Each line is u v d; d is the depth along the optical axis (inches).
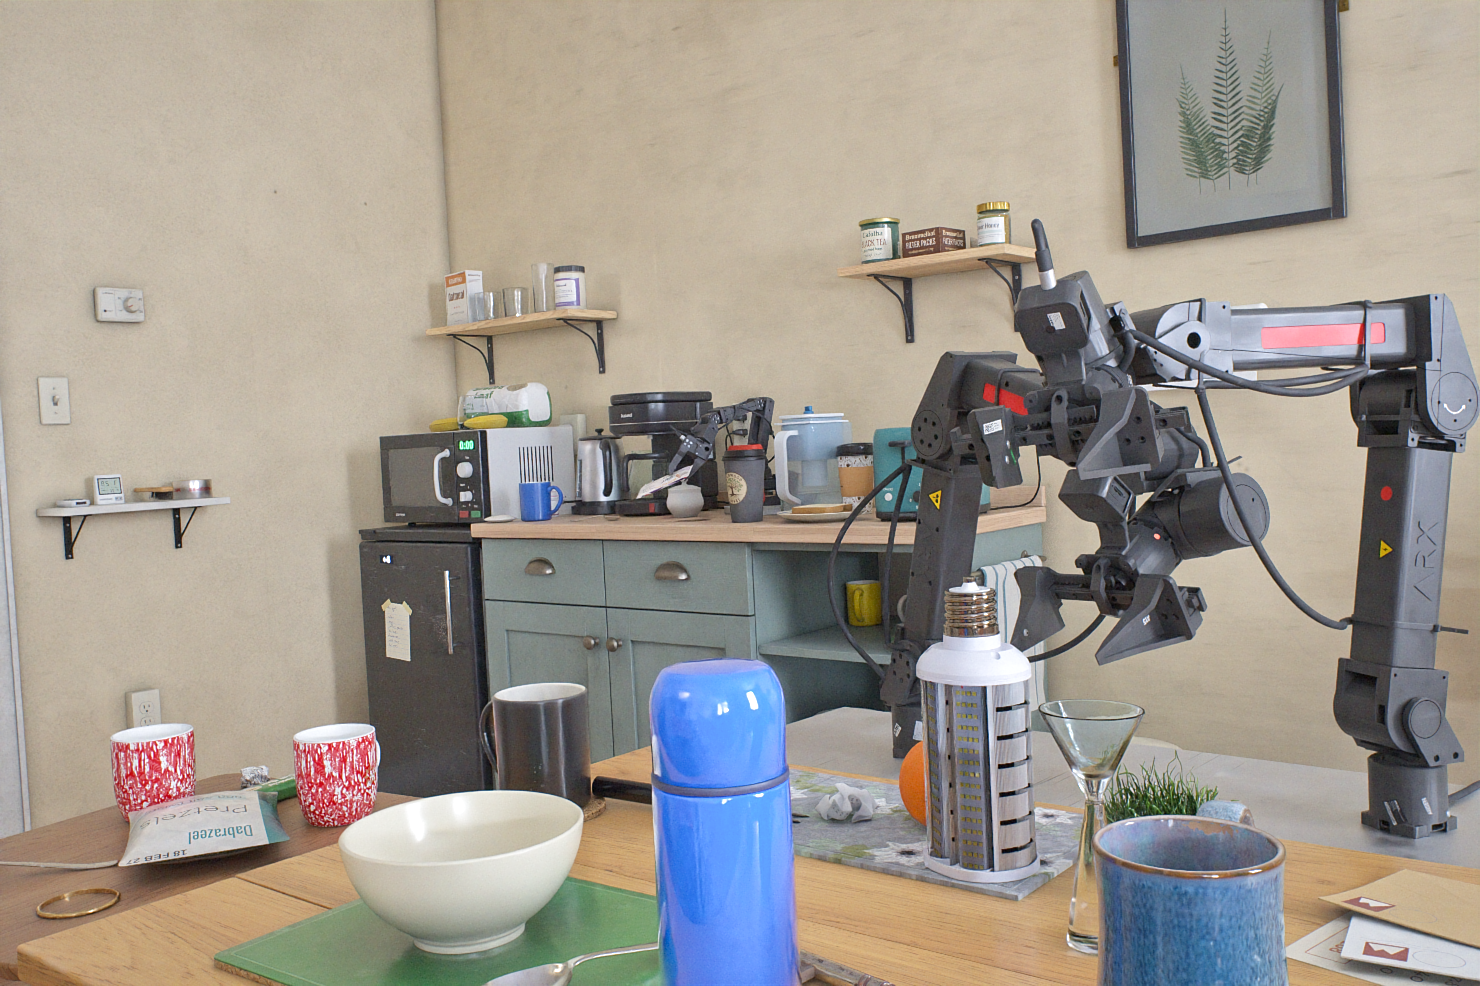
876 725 62.82
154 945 32.49
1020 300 36.89
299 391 144.47
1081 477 33.70
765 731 23.18
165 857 46.83
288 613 143.03
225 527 137.43
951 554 53.93
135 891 46.13
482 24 154.26
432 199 159.00
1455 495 91.66
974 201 114.29
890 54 118.82
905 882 34.34
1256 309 40.57
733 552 107.00
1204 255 101.81
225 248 137.85
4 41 121.02
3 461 119.55
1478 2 88.92
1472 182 89.80
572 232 146.70
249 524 139.57
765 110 128.32
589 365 146.29
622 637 115.86
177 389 133.56
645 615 113.88
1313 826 44.32
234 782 61.17
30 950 32.61
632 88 139.48
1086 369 38.36
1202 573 103.44
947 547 53.70
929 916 31.86
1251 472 100.53
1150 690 106.76
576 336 147.34
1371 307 41.56
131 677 129.46
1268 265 98.78
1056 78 108.73
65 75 125.27
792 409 128.47
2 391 120.47
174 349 133.36
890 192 119.73
